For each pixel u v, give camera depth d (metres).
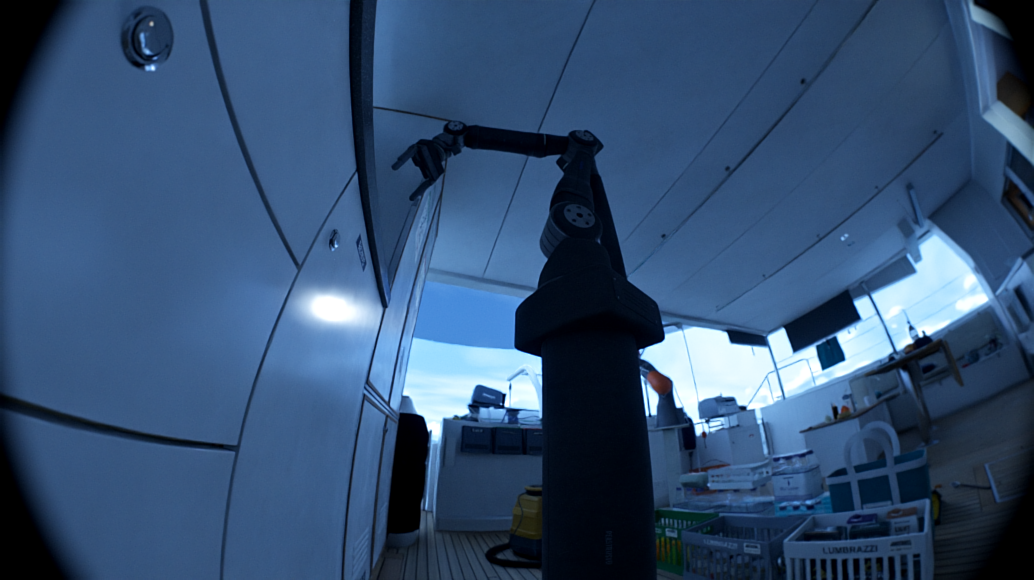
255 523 0.149
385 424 0.880
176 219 0.087
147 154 0.060
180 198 0.087
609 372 0.389
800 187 1.580
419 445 1.405
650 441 2.242
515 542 1.133
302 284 0.254
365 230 0.436
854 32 0.598
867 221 1.713
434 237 1.808
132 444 0.056
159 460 0.071
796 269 2.463
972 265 0.952
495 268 2.593
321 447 0.328
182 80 0.063
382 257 0.542
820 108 1.057
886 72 0.692
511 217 2.056
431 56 1.102
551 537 0.301
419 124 1.154
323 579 0.266
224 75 0.088
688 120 1.334
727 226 2.021
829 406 2.651
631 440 0.340
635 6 0.879
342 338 0.404
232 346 0.149
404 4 0.874
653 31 0.964
